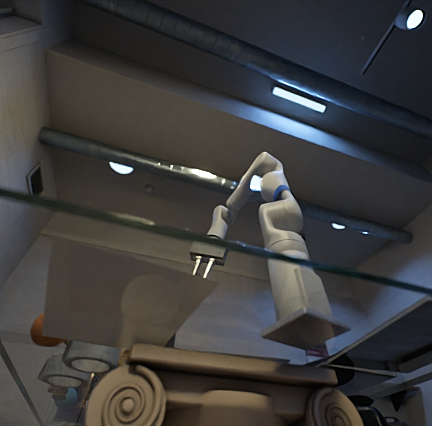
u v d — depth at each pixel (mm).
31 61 1931
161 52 2518
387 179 2856
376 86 2719
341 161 2707
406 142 3140
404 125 2581
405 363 554
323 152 2638
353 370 584
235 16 2331
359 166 2747
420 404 2668
